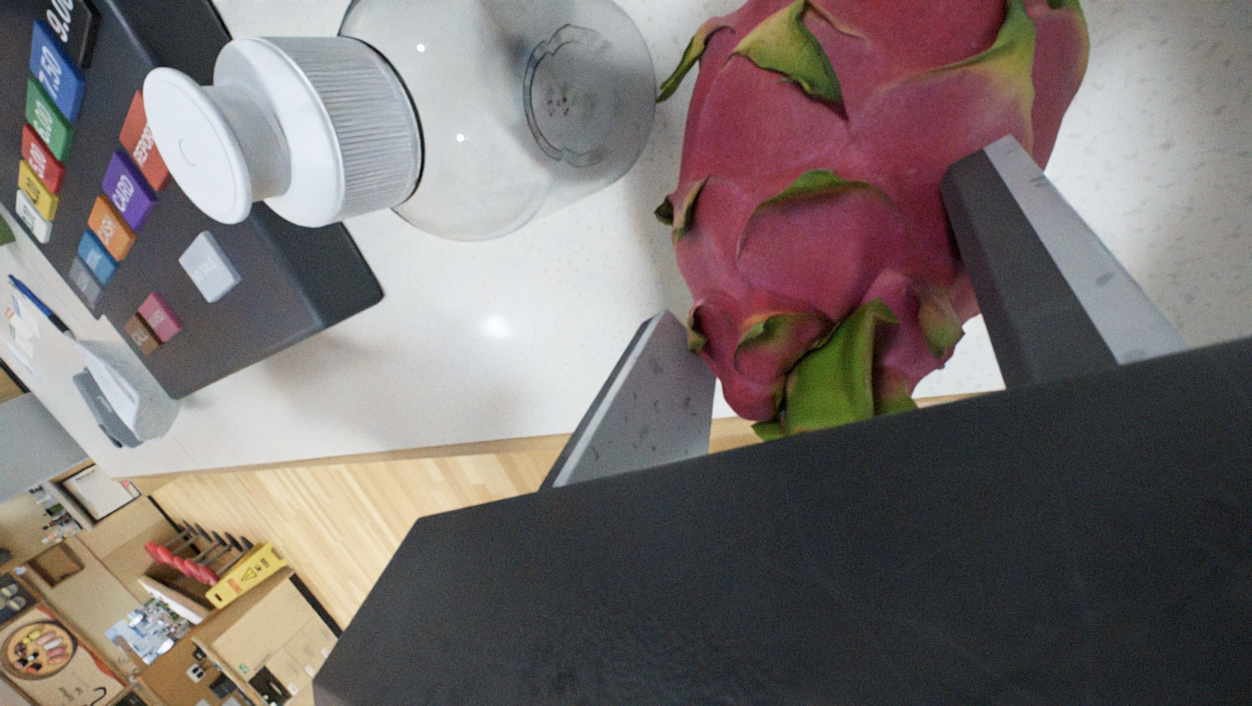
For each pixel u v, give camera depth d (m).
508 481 2.074
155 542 6.916
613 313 0.207
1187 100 0.104
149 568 6.817
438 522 0.062
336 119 0.078
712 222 0.088
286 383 0.410
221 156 0.070
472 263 0.234
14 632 5.787
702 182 0.088
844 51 0.073
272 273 0.244
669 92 0.120
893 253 0.072
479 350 0.263
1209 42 0.099
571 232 0.197
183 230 0.268
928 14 0.072
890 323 0.064
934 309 0.072
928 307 0.071
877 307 0.066
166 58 0.213
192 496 5.563
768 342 0.079
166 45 0.213
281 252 0.236
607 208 0.184
